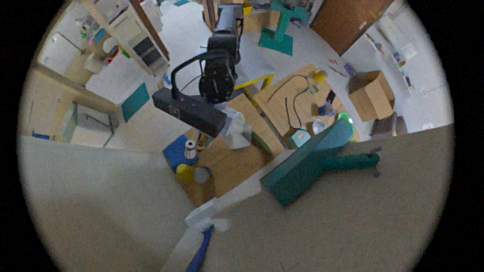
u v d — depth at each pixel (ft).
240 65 2.208
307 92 2.640
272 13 4.521
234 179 2.024
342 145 0.692
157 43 3.929
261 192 1.163
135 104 5.070
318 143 0.728
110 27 1.417
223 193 1.995
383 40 1.841
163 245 0.899
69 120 2.239
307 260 0.257
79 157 0.518
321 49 5.663
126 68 5.396
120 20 1.501
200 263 0.496
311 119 2.563
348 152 0.637
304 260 0.266
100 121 3.775
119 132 4.918
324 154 0.695
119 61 5.510
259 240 0.533
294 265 0.270
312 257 0.256
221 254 0.560
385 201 0.184
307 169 0.686
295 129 2.531
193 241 0.898
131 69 5.370
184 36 5.610
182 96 0.556
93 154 0.718
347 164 0.448
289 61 5.422
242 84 2.236
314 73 2.717
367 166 0.325
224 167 2.044
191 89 5.167
